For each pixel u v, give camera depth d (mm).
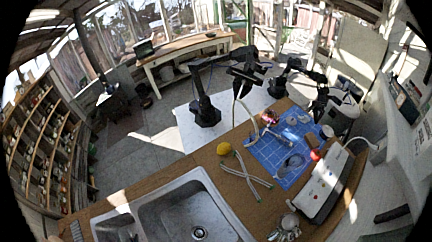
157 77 2708
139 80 2471
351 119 516
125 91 2325
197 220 521
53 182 461
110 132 1918
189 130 896
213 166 529
